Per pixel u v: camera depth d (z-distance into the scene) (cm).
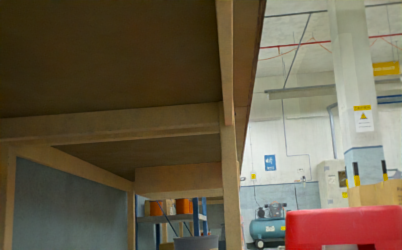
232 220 96.0
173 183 196.6
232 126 100.3
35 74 79.1
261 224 800.4
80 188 179.4
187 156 176.9
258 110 896.4
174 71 81.3
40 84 84.3
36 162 133.9
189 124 101.8
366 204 400.7
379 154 477.3
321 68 882.0
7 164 112.2
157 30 64.4
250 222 814.8
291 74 905.6
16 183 126.9
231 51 58.1
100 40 66.7
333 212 94.0
